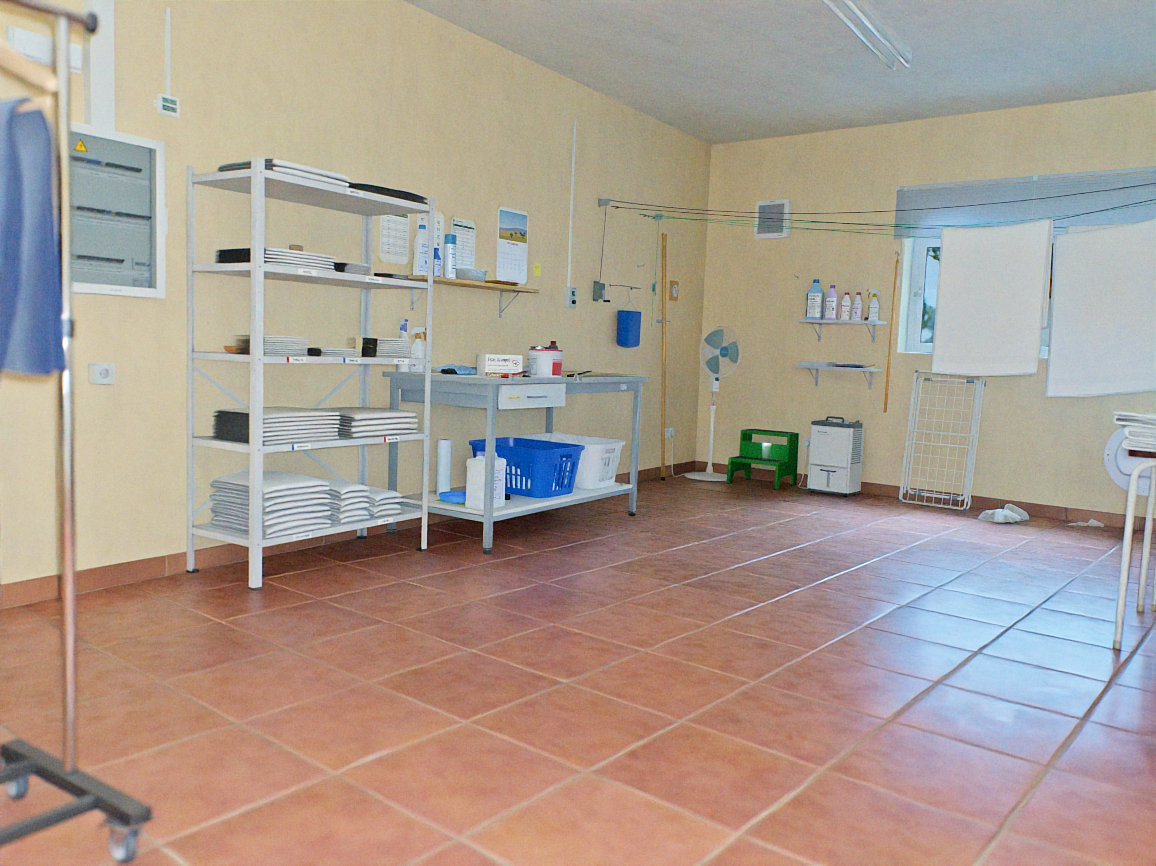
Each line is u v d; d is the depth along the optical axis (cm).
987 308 505.4
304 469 445.4
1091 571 467.2
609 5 469.0
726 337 775.4
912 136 670.5
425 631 328.2
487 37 525.5
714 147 774.0
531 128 570.5
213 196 392.5
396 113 475.8
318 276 385.3
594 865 184.2
